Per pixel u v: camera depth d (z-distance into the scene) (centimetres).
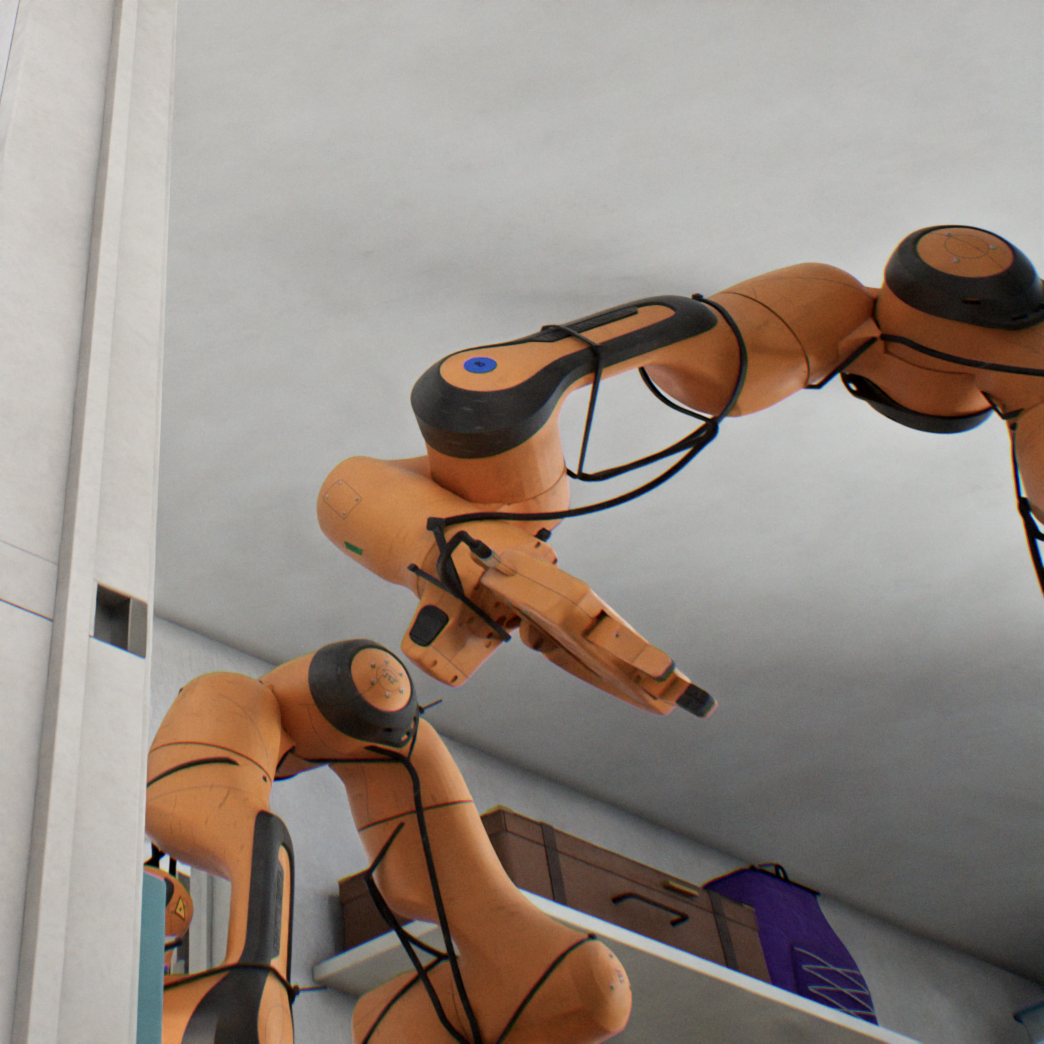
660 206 258.8
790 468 297.7
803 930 333.6
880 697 342.7
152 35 135.6
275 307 272.2
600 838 358.9
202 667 322.5
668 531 308.7
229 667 326.9
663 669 114.3
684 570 316.1
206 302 271.5
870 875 388.3
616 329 138.7
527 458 132.4
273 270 267.0
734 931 300.0
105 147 118.3
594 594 115.4
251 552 312.3
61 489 92.3
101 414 97.0
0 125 115.6
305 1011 281.0
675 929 290.7
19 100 117.0
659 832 372.7
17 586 85.4
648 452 294.9
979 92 245.1
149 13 138.0
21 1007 68.7
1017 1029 403.5
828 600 322.1
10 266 103.3
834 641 330.5
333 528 135.3
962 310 140.9
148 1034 93.1
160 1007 94.9
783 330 144.8
